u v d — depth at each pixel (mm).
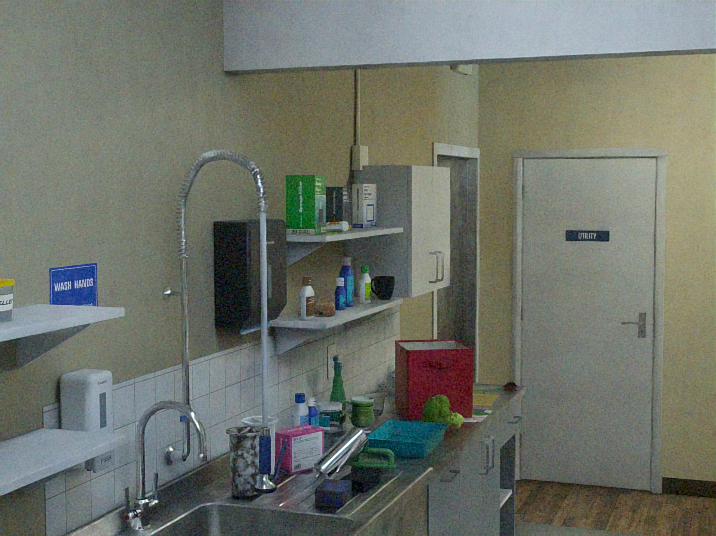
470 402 4229
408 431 3929
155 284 3035
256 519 3085
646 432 6339
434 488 3617
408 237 4462
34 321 2199
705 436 6220
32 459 2256
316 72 4114
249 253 3312
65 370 2644
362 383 4679
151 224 3007
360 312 3972
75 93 2656
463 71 6012
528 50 3056
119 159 2848
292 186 3696
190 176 3012
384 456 3656
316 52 3283
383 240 4500
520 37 3061
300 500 3168
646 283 6276
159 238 3050
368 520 2950
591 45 2993
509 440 4970
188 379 3081
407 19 3174
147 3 2960
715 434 6200
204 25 3269
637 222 6269
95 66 2734
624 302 6329
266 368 2860
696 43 2896
